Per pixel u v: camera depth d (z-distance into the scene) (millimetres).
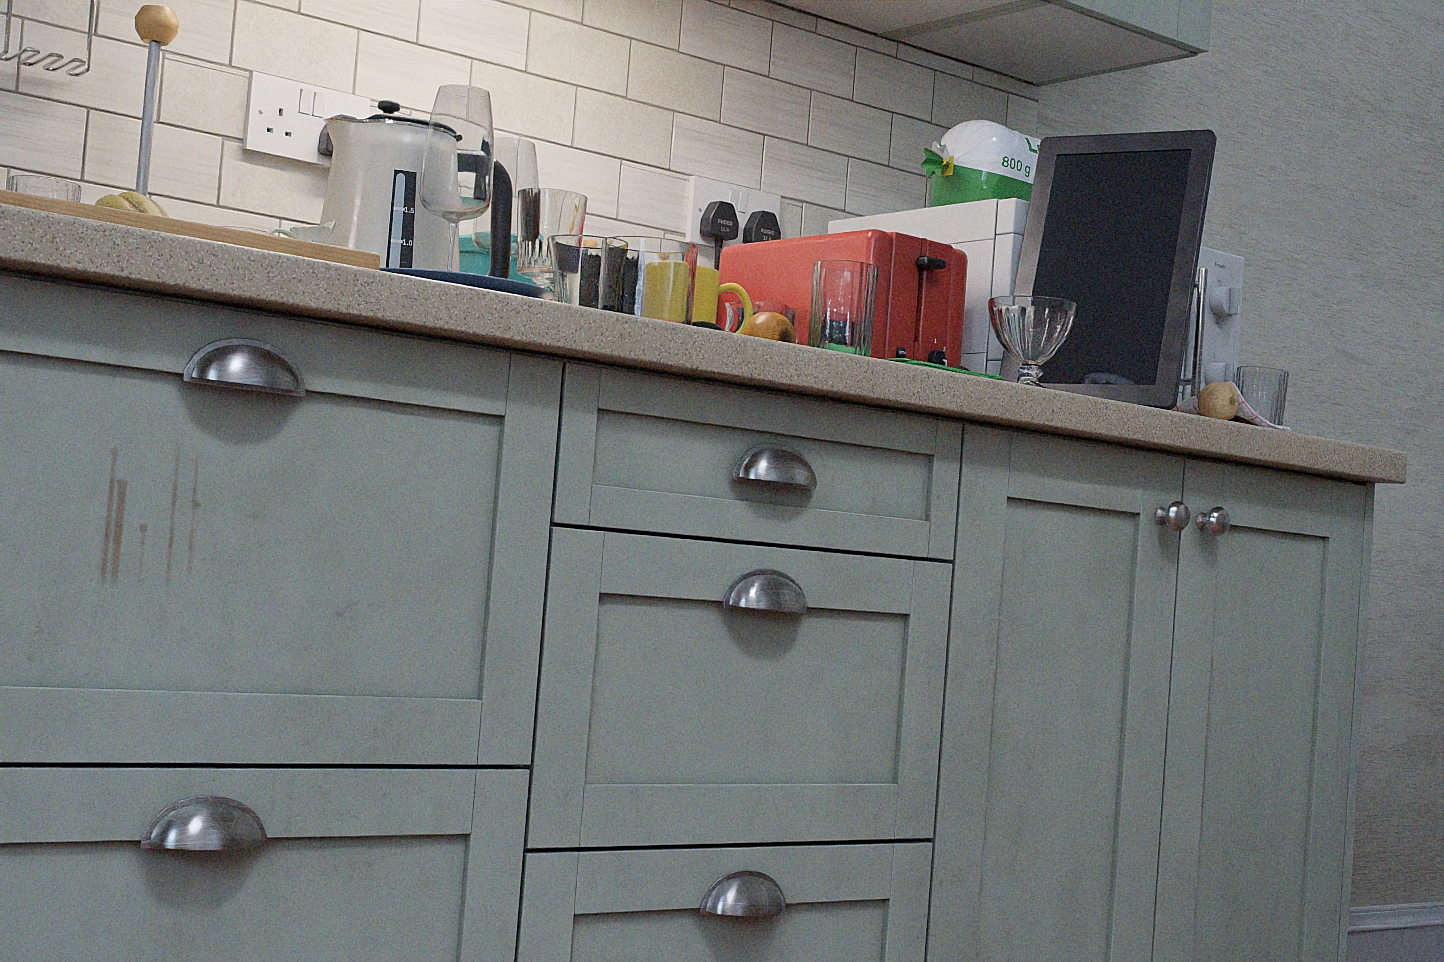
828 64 2782
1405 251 3668
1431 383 3724
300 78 2286
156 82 2041
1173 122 3256
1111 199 2386
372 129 2057
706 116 2650
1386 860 3648
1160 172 2367
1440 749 3754
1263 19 3400
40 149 2102
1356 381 3577
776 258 2426
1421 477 3706
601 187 2546
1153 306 2313
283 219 2276
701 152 2645
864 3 2692
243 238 1618
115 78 2151
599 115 2543
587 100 2531
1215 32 3321
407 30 2371
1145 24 2719
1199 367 2585
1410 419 3683
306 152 2280
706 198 2638
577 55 2521
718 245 2630
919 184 2893
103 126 2143
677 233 2624
